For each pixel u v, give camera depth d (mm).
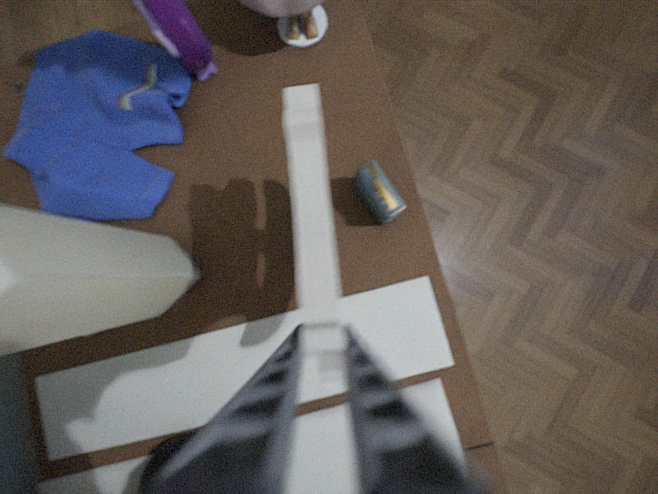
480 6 1179
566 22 1146
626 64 1114
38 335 196
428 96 1165
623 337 1036
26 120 380
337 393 329
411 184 343
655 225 1058
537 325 1063
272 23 374
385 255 339
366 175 286
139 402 345
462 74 1161
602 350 1038
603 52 1125
